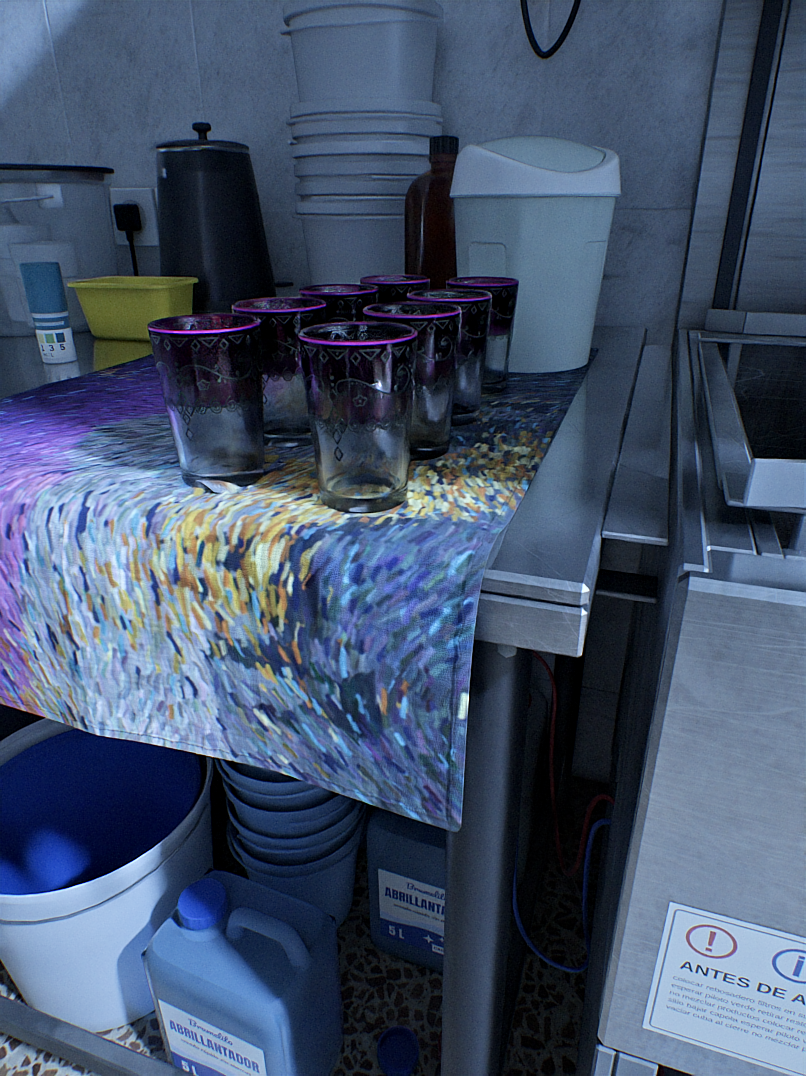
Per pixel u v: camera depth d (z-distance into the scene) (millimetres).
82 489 394
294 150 860
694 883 350
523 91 899
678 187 888
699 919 358
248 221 925
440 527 345
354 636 336
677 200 894
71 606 388
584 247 631
